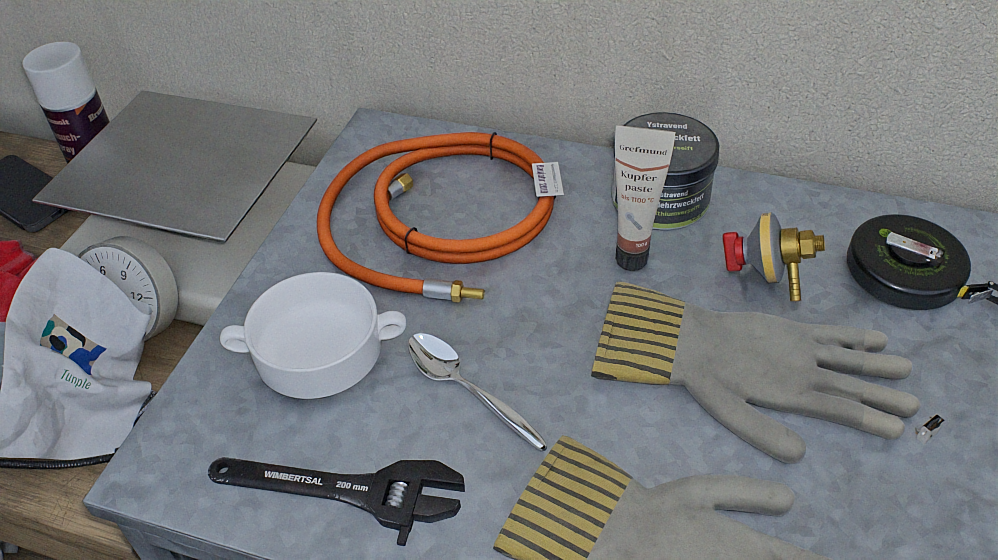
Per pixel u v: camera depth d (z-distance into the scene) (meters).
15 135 1.217
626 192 0.757
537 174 0.869
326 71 1.016
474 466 0.674
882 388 0.688
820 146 0.890
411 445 0.689
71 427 0.840
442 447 0.687
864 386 0.689
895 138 0.858
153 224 0.886
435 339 0.748
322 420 0.708
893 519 0.631
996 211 0.879
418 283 0.790
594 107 0.940
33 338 0.817
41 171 1.135
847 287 0.791
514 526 0.612
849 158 0.889
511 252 0.831
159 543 0.682
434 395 0.722
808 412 0.681
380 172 0.925
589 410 0.707
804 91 0.853
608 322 0.737
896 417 0.670
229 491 0.665
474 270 0.821
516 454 0.680
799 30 0.811
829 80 0.837
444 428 0.699
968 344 0.741
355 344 0.753
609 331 0.731
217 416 0.713
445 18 0.918
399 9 0.927
